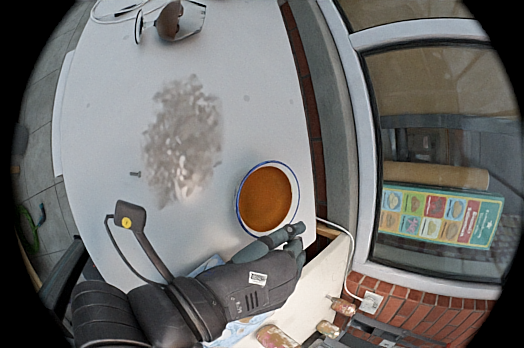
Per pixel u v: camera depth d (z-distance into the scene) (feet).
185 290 0.273
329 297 1.417
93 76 0.303
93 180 0.407
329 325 1.450
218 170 0.824
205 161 0.777
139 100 0.525
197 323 0.223
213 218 0.820
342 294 1.815
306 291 1.171
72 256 0.649
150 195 0.611
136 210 0.271
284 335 0.782
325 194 1.787
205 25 0.635
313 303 1.307
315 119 1.643
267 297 0.401
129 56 0.418
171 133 0.652
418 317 0.720
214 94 0.765
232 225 0.893
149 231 0.604
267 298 0.401
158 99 0.587
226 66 0.780
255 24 0.846
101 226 0.429
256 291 0.384
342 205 1.563
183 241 0.717
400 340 0.769
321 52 1.240
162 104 0.605
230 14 0.711
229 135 0.846
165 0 0.392
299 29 1.295
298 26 1.284
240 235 0.928
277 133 1.047
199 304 0.257
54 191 0.939
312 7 1.044
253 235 0.727
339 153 1.464
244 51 0.833
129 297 0.200
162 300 0.219
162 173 0.645
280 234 0.580
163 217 0.653
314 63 1.354
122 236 0.506
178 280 0.303
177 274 0.684
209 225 0.807
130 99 0.492
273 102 1.009
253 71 0.893
